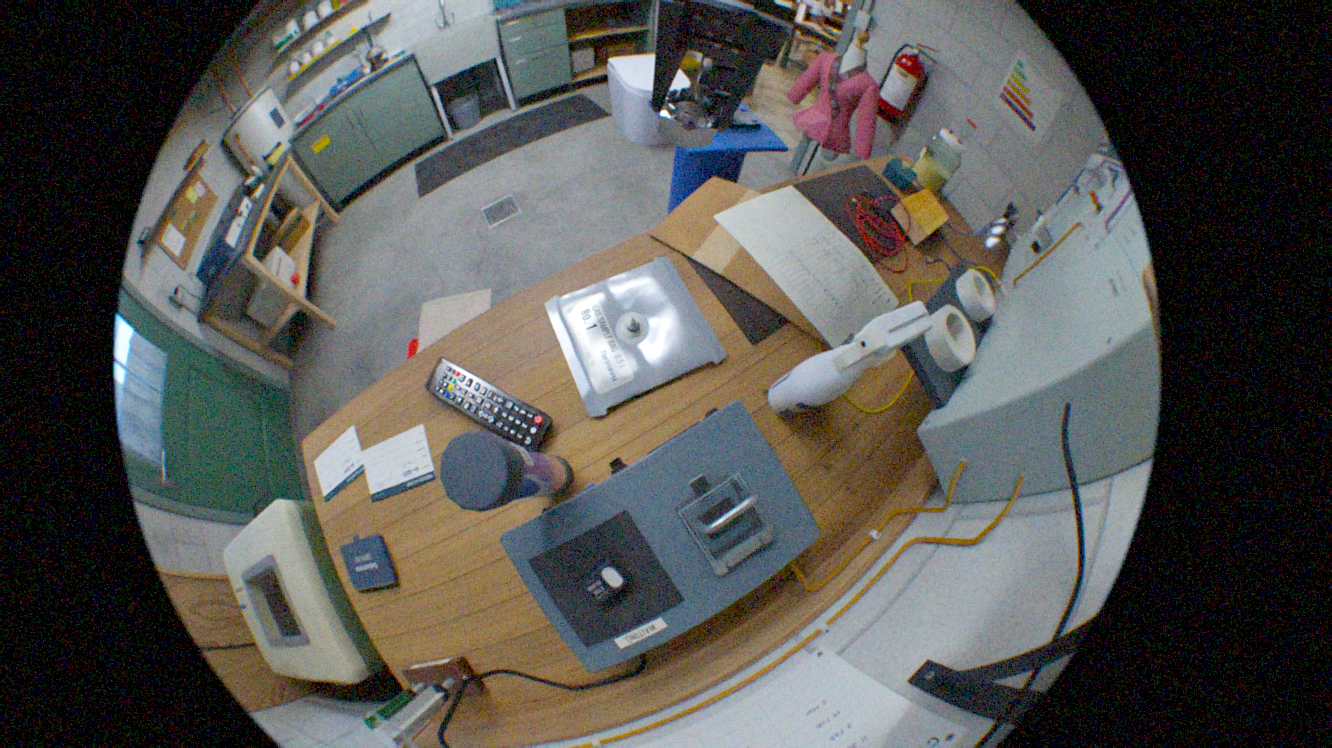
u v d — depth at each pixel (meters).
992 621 0.069
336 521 0.314
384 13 0.812
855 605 0.220
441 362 0.379
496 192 1.684
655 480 0.285
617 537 0.266
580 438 0.373
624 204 1.632
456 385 0.367
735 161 0.584
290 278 1.081
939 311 0.256
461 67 1.426
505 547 0.260
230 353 0.756
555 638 0.289
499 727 0.207
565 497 0.350
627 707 0.218
